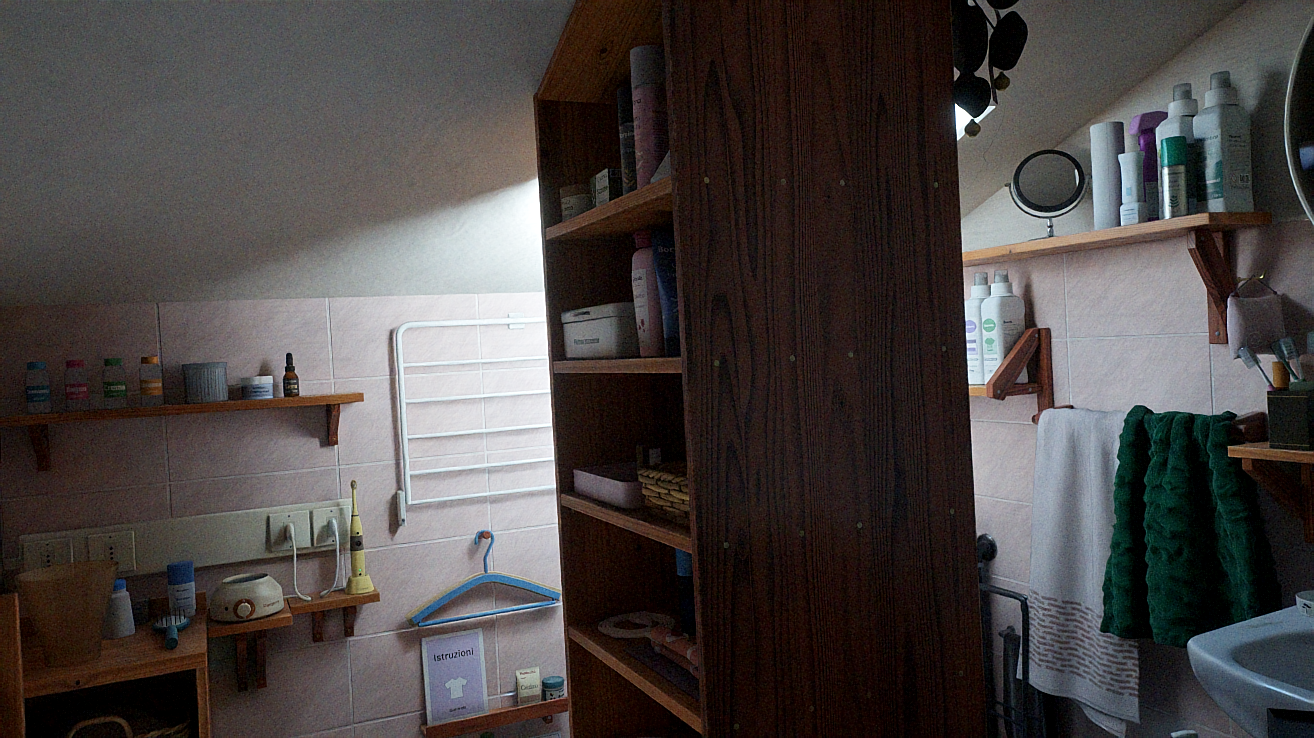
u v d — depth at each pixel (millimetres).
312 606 2134
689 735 1682
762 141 1230
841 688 1274
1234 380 1906
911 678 1321
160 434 2110
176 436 2122
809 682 1254
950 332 1352
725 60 1208
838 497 1274
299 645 2223
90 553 2027
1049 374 2304
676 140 1180
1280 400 1689
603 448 1694
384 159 1765
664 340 1327
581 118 1680
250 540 2158
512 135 1774
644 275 1366
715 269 1201
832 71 1274
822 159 1267
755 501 1223
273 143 1655
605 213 1401
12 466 2001
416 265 2185
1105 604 2036
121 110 1503
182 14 1342
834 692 1270
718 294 1203
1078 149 2215
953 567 1352
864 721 1289
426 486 2341
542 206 1652
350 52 1479
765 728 1227
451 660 2351
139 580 2094
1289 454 1668
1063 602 2172
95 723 1758
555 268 1660
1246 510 1789
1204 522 1886
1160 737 2107
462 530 2376
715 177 1202
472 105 1664
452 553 2366
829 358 1270
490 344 2407
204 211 1810
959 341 1358
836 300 1275
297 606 2121
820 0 1266
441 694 2334
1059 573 2167
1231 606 1855
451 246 2133
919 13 1332
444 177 1862
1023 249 2144
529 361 2448
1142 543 1989
